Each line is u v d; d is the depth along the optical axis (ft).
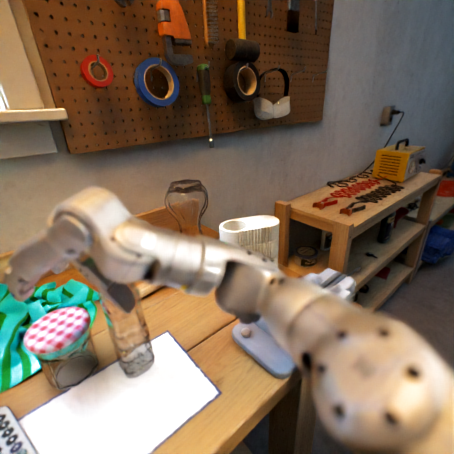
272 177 3.951
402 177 4.852
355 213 3.771
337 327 0.600
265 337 1.590
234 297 0.980
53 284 2.117
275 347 1.525
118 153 2.469
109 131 2.290
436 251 6.603
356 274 4.315
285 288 0.814
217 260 0.937
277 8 3.022
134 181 2.644
